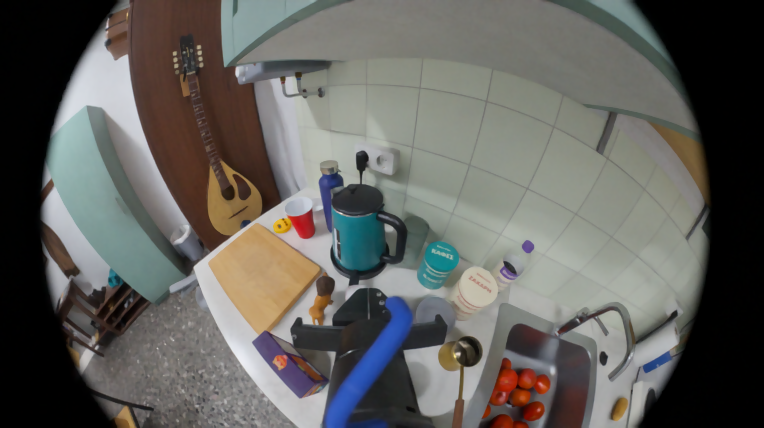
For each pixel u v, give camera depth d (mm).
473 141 335
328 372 286
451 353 273
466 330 358
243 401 573
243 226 766
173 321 802
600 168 173
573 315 254
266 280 422
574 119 174
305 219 514
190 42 228
